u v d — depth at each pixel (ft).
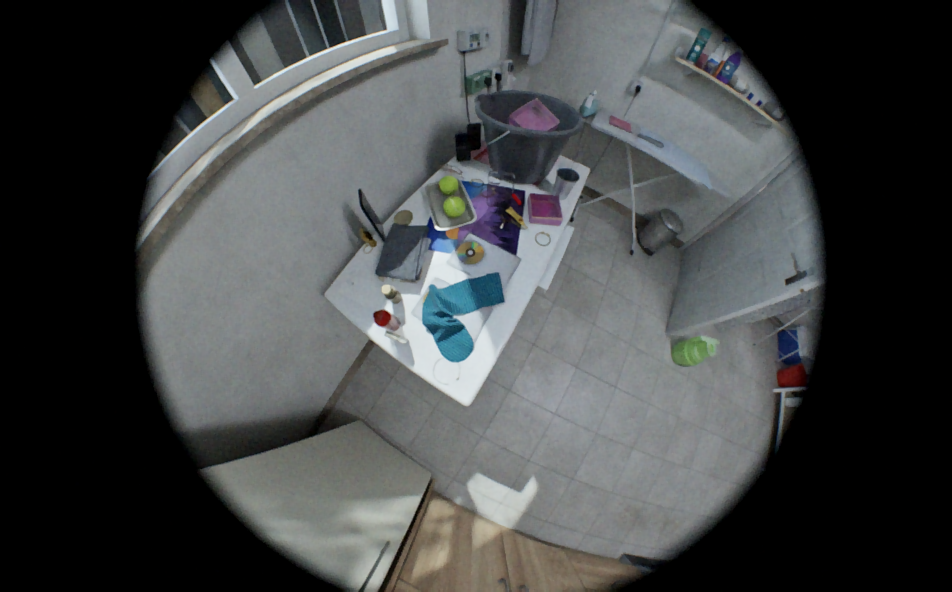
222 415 1.282
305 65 1.084
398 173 2.606
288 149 1.241
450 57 2.048
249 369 1.598
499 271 1.895
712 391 3.529
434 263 1.930
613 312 4.560
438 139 2.907
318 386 2.943
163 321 0.691
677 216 4.356
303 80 1.161
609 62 2.919
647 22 1.883
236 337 1.383
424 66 1.859
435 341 1.615
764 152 2.082
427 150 2.845
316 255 2.054
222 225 1.005
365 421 3.503
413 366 1.544
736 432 2.909
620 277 4.957
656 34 1.970
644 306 4.613
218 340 1.196
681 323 3.872
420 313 1.726
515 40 2.787
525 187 2.373
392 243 1.867
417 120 2.334
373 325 1.673
